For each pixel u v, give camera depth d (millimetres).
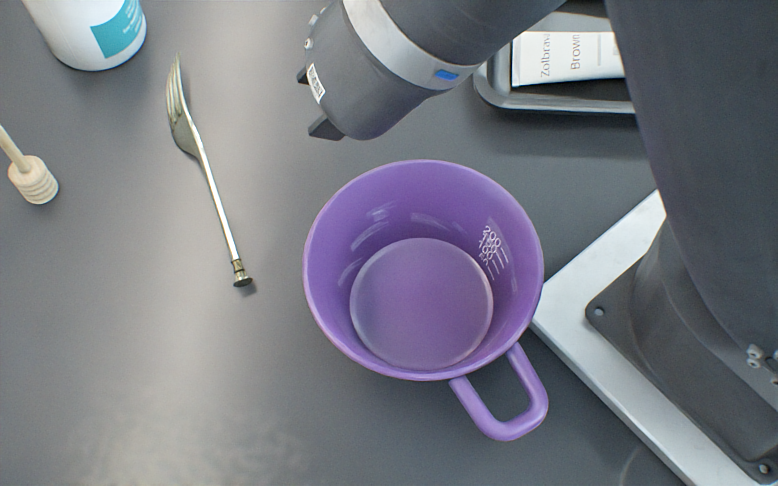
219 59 655
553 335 552
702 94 210
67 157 623
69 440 545
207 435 545
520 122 632
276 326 572
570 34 643
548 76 633
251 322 573
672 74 213
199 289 583
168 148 625
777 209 226
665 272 487
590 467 536
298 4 674
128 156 623
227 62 654
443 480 533
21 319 576
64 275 587
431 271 582
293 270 588
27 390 557
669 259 490
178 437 544
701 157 229
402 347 562
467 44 424
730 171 225
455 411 549
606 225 599
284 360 563
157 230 600
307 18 669
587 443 541
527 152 622
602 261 572
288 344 567
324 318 509
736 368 466
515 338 502
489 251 568
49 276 587
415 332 565
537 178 614
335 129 506
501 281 562
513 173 616
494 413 549
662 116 229
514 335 502
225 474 535
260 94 643
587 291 564
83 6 594
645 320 523
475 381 557
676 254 491
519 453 539
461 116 634
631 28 215
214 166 619
